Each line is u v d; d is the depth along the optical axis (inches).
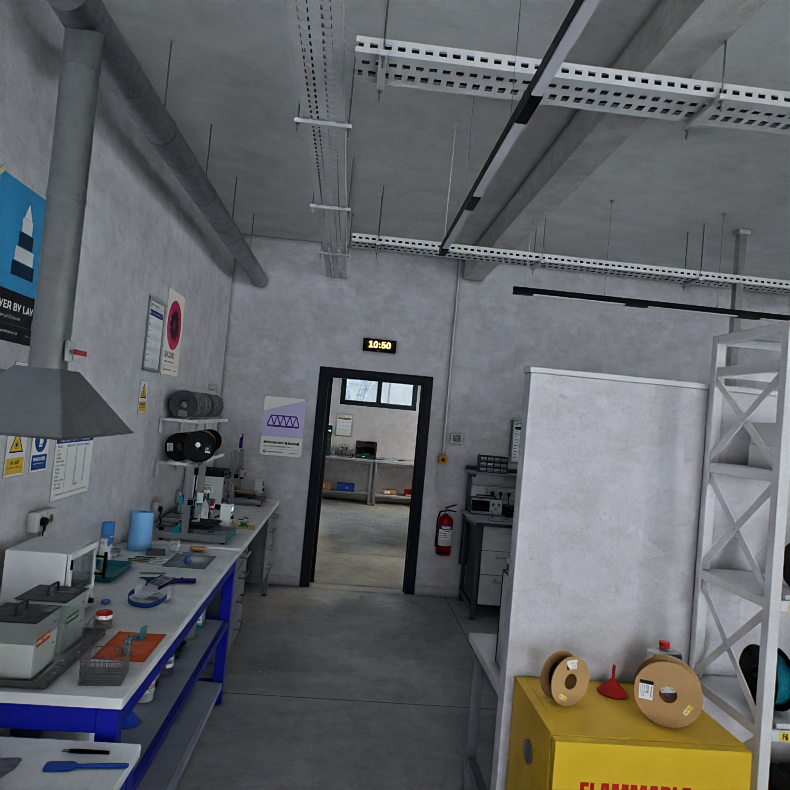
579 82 92.57
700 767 74.13
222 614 148.86
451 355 259.96
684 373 267.80
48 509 109.61
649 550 93.21
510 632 91.46
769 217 185.27
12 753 67.51
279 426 255.43
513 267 263.93
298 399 256.25
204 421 183.86
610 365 265.67
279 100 141.51
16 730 93.84
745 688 80.22
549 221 206.54
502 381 262.30
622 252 233.69
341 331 258.25
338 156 134.84
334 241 202.63
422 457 258.83
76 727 73.26
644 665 82.58
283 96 139.52
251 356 255.46
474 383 261.47
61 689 74.38
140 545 142.85
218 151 173.65
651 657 82.34
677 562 93.45
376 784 122.72
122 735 95.10
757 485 94.62
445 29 110.40
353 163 169.11
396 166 172.73
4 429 72.92
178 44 122.77
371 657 186.59
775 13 98.82
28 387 78.63
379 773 126.58
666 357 267.44
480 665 118.59
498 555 231.66
